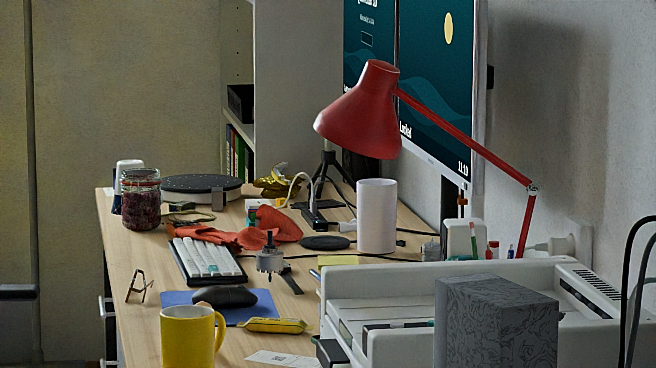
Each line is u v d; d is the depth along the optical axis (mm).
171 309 2370
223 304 2695
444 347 1766
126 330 2596
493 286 1739
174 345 2316
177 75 4681
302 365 2408
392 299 2176
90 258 4734
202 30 4670
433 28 2758
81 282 4742
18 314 4727
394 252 3150
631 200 2273
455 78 2619
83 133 4665
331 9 3882
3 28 4573
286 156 3928
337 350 2037
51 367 4561
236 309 2710
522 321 1664
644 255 1732
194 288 2866
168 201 3632
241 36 4633
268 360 2433
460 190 3104
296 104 3909
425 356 1872
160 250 3162
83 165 4681
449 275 2201
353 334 2007
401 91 2383
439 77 2726
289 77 3894
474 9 2495
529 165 2753
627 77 2275
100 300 3642
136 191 3304
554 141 2613
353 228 3311
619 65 2306
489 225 3015
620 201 2317
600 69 2385
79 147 4670
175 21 4652
